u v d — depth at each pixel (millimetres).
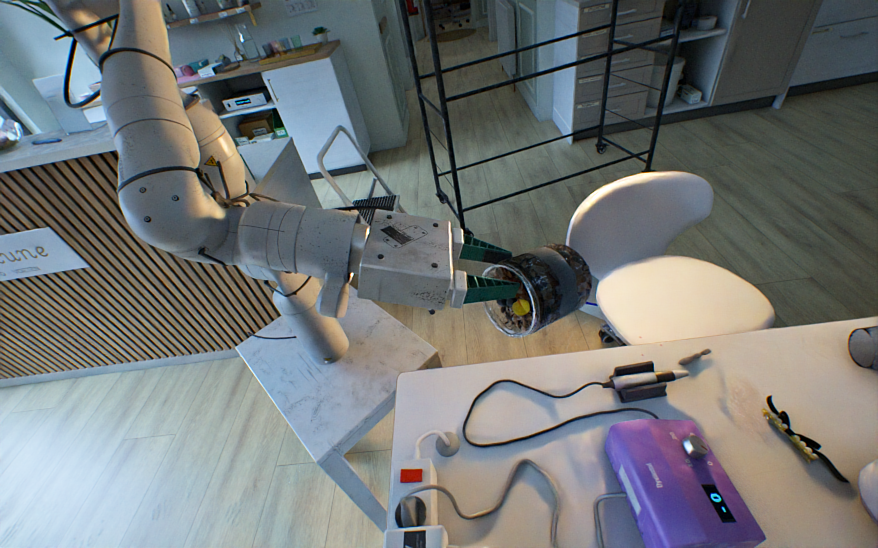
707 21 2445
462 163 2948
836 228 1774
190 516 1312
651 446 456
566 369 635
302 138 2905
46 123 3099
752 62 2511
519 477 525
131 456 1529
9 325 1612
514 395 617
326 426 735
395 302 375
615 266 1174
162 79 386
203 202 351
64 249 1340
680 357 616
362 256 357
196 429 1570
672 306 1009
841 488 455
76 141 1097
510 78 4323
